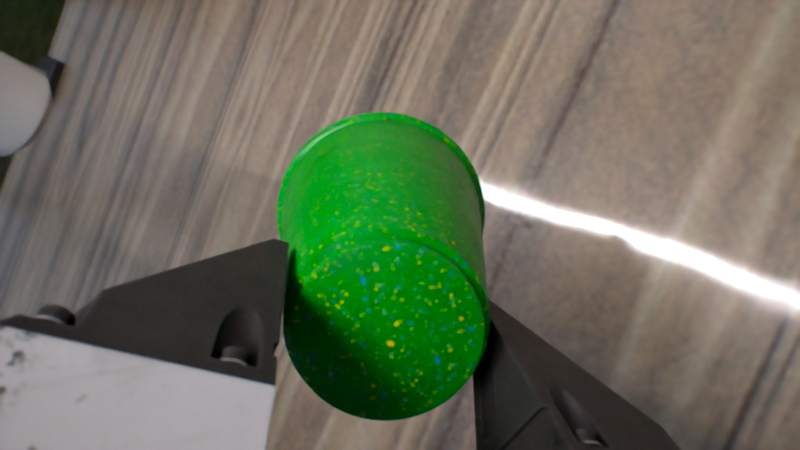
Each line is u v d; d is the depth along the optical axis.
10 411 0.072
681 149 0.295
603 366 0.299
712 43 0.296
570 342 0.311
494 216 0.352
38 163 0.775
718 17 0.296
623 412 0.127
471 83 0.380
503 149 0.357
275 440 0.426
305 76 0.481
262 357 0.097
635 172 0.307
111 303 0.096
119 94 0.672
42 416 0.073
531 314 0.327
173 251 0.549
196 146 0.558
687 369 0.276
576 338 0.309
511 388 0.131
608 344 0.299
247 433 0.081
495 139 0.362
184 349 0.091
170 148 0.585
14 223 0.786
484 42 0.380
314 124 0.464
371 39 0.443
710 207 0.283
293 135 0.476
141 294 0.102
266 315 0.111
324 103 0.461
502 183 0.353
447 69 0.394
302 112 0.475
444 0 0.407
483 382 0.146
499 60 0.370
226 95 0.544
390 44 0.430
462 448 0.337
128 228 0.606
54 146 0.754
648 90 0.311
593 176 0.320
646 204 0.301
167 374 0.083
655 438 0.121
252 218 0.488
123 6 0.708
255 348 0.102
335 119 0.450
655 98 0.308
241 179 0.507
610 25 0.330
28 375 0.076
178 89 0.597
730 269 0.273
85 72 0.739
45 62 0.793
